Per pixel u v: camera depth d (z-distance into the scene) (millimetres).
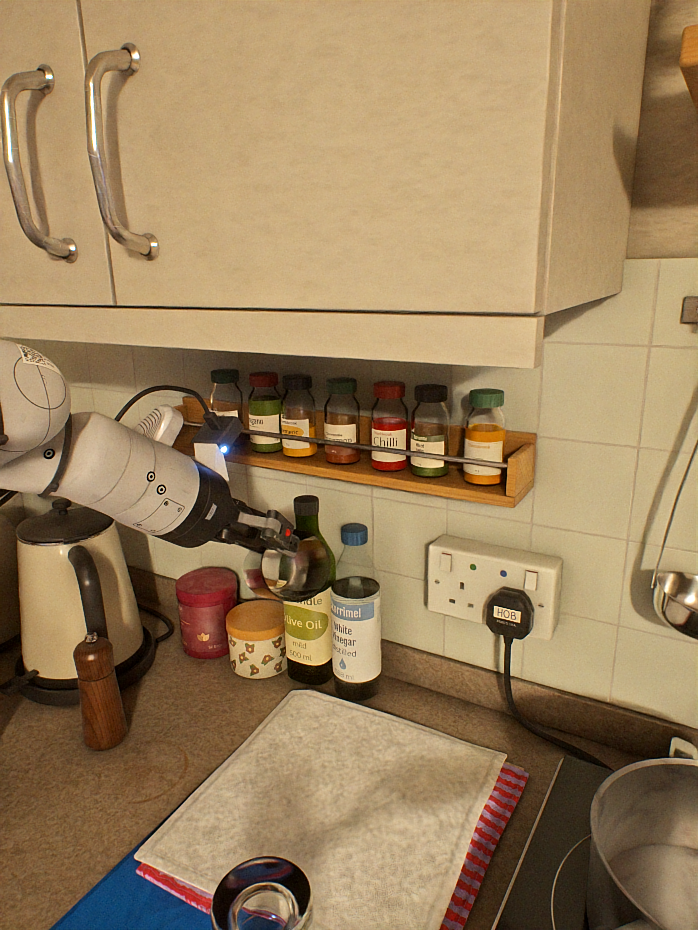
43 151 545
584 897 511
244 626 881
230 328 497
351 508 856
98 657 736
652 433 650
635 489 672
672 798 539
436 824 628
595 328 650
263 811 662
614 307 636
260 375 808
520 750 752
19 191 511
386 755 733
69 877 608
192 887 586
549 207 382
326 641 858
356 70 397
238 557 983
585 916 496
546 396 692
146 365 972
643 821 543
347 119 408
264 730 780
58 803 692
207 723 808
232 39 433
